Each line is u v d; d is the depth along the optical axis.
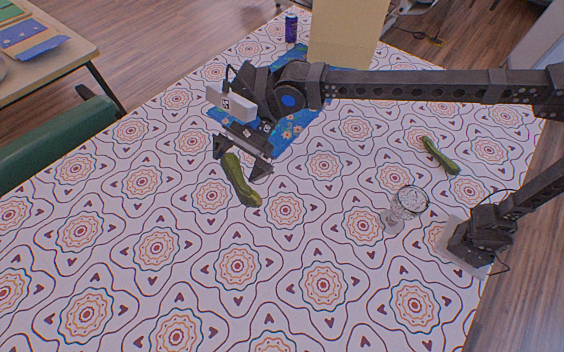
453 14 2.903
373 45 1.066
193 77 1.131
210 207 0.820
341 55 1.124
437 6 2.986
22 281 0.702
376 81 0.393
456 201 0.844
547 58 1.852
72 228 0.779
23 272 0.714
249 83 0.458
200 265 0.730
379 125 1.006
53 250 0.745
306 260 0.741
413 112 1.044
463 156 0.936
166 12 2.838
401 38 2.654
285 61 1.190
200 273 0.719
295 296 0.693
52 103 2.117
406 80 0.381
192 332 0.648
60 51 1.281
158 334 0.644
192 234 0.775
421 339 0.647
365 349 0.635
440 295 0.699
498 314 1.381
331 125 1.002
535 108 0.346
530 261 1.525
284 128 0.985
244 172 0.888
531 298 1.423
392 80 0.387
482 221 0.610
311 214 0.813
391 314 0.674
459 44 2.615
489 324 1.356
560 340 1.324
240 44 1.258
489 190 0.866
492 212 0.593
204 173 0.884
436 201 0.843
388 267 0.735
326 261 0.740
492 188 0.870
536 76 0.335
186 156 0.918
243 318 0.665
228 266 0.730
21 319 0.656
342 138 0.970
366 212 0.819
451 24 2.799
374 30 1.028
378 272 0.727
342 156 0.928
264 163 0.479
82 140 0.995
